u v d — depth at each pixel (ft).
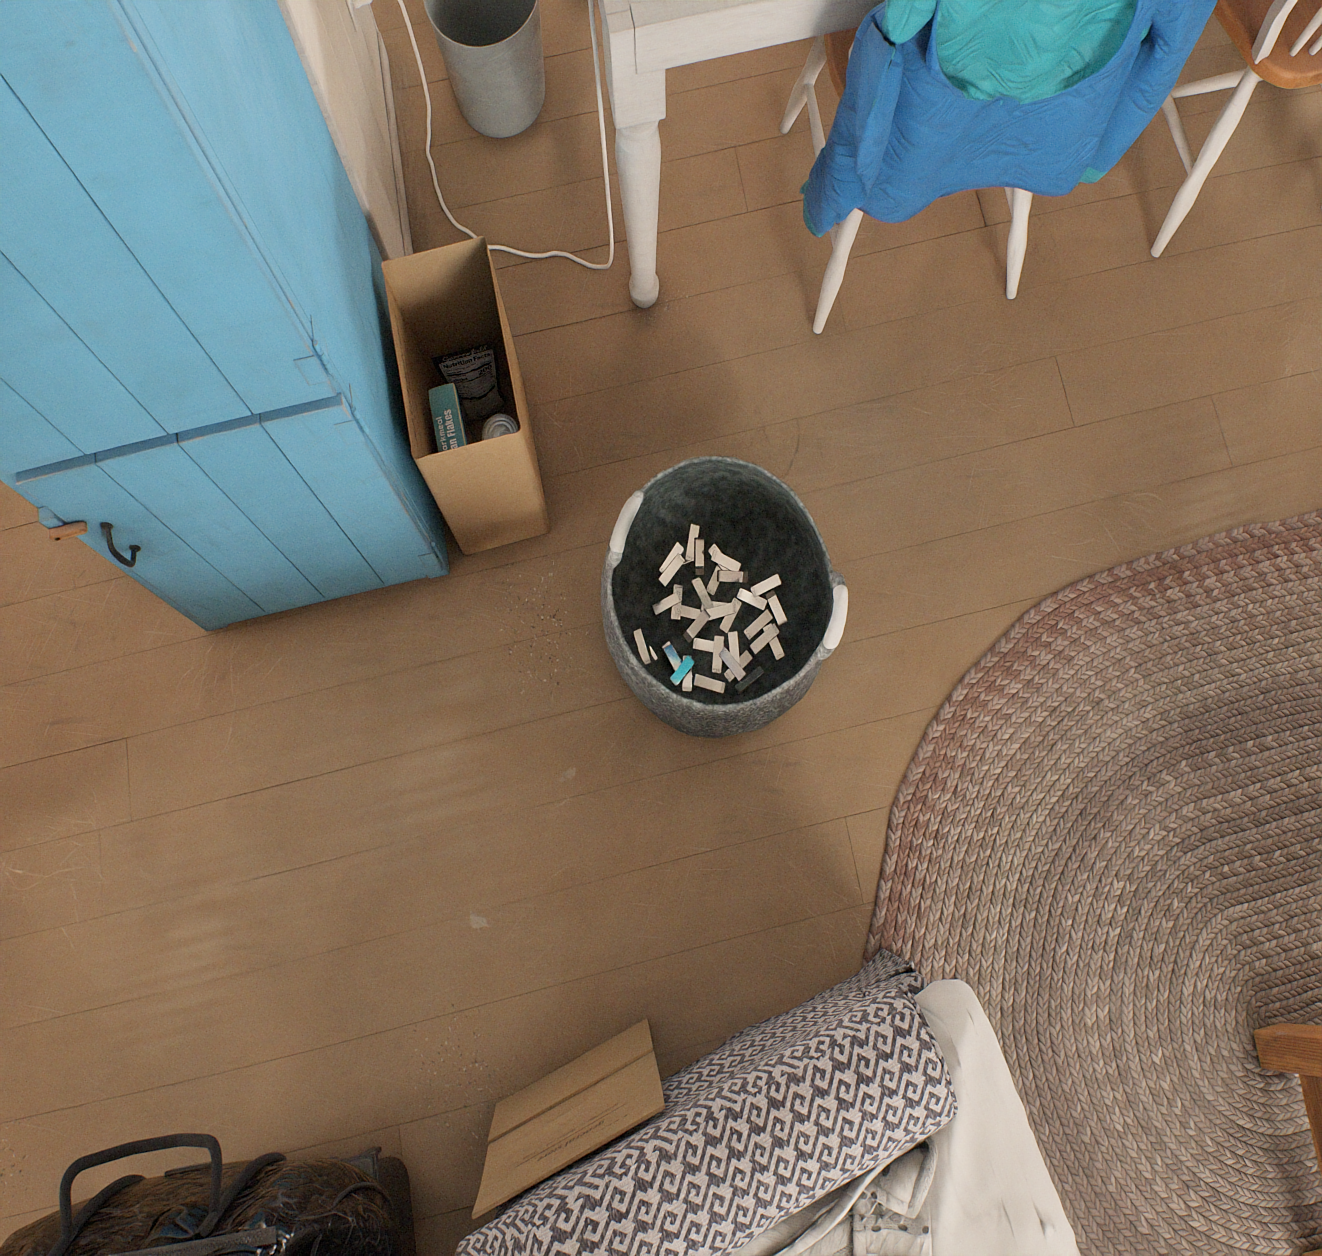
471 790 6.765
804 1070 4.577
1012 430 7.299
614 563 6.296
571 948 6.552
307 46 5.142
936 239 7.620
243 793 6.766
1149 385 7.369
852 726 6.853
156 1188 4.800
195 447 4.825
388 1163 5.958
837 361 7.416
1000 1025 6.435
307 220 4.673
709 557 7.074
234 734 6.848
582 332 7.469
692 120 7.839
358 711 6.879
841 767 6.794
